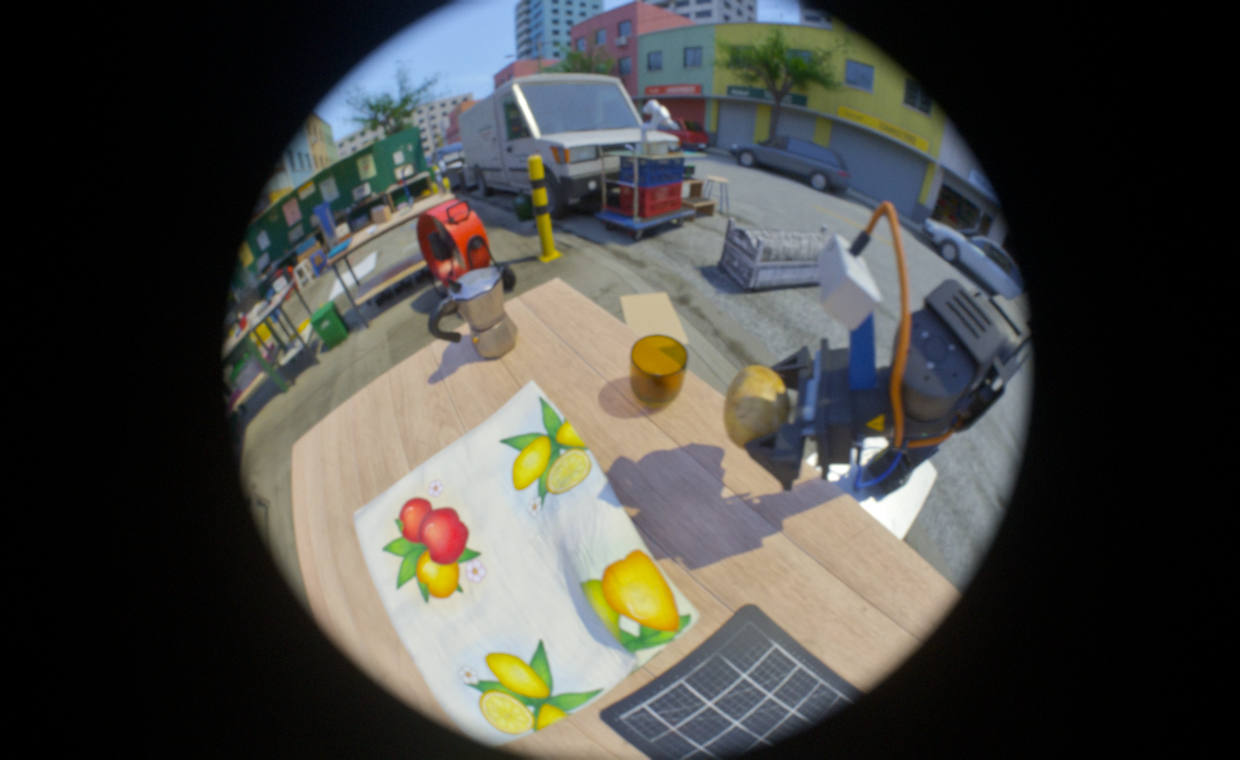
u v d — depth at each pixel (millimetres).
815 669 144
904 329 101
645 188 2250
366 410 396
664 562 269
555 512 278
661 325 1671
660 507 315
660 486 333
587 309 576
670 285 1986
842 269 111
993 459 787
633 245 2463
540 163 1721
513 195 4262
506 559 260
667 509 313
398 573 219
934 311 97
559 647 189
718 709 134
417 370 466
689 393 431
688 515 307
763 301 1877
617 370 463
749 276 1853
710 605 231
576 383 445
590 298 1880
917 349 102
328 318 1484
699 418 400
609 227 2688
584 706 141
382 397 419
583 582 211
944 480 844
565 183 2399
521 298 612
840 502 294
